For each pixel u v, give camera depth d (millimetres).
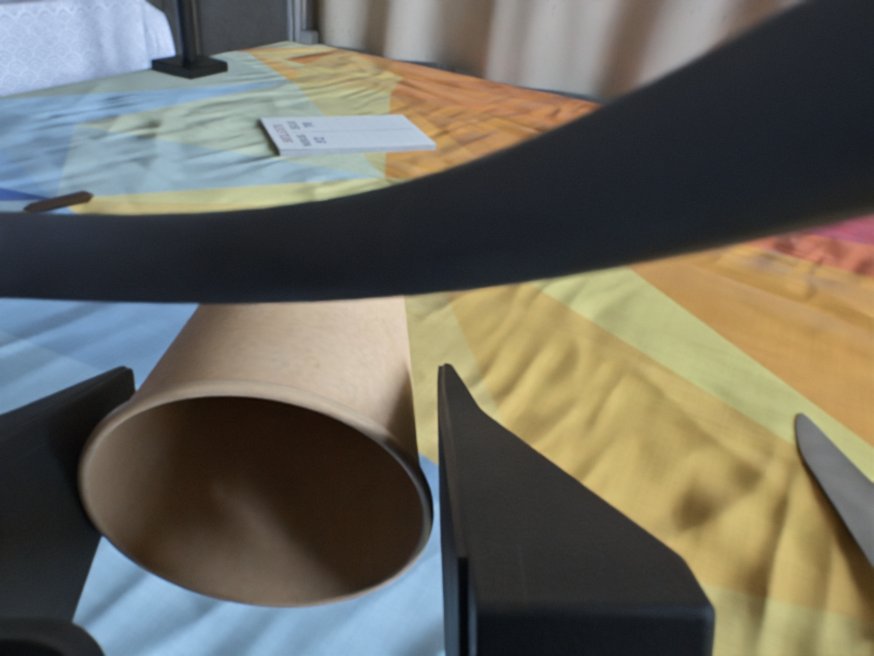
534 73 826
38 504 106
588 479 269
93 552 120
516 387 316
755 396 327
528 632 56
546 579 60
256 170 518
